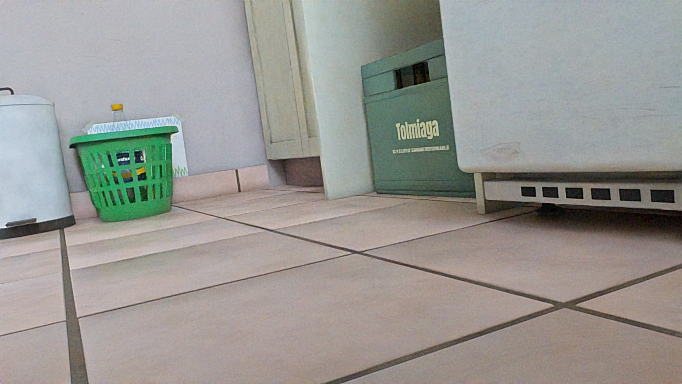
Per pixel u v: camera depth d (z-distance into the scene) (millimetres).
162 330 514
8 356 497
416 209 1059
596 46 580
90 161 1558
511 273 547
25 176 1539
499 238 711
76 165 1865
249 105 2112
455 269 589
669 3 508
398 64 1247
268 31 1926
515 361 351
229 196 1973
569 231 698
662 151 536
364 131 1462
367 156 1468
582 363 336
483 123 749
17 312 659
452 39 777
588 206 852
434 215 961
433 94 1160
